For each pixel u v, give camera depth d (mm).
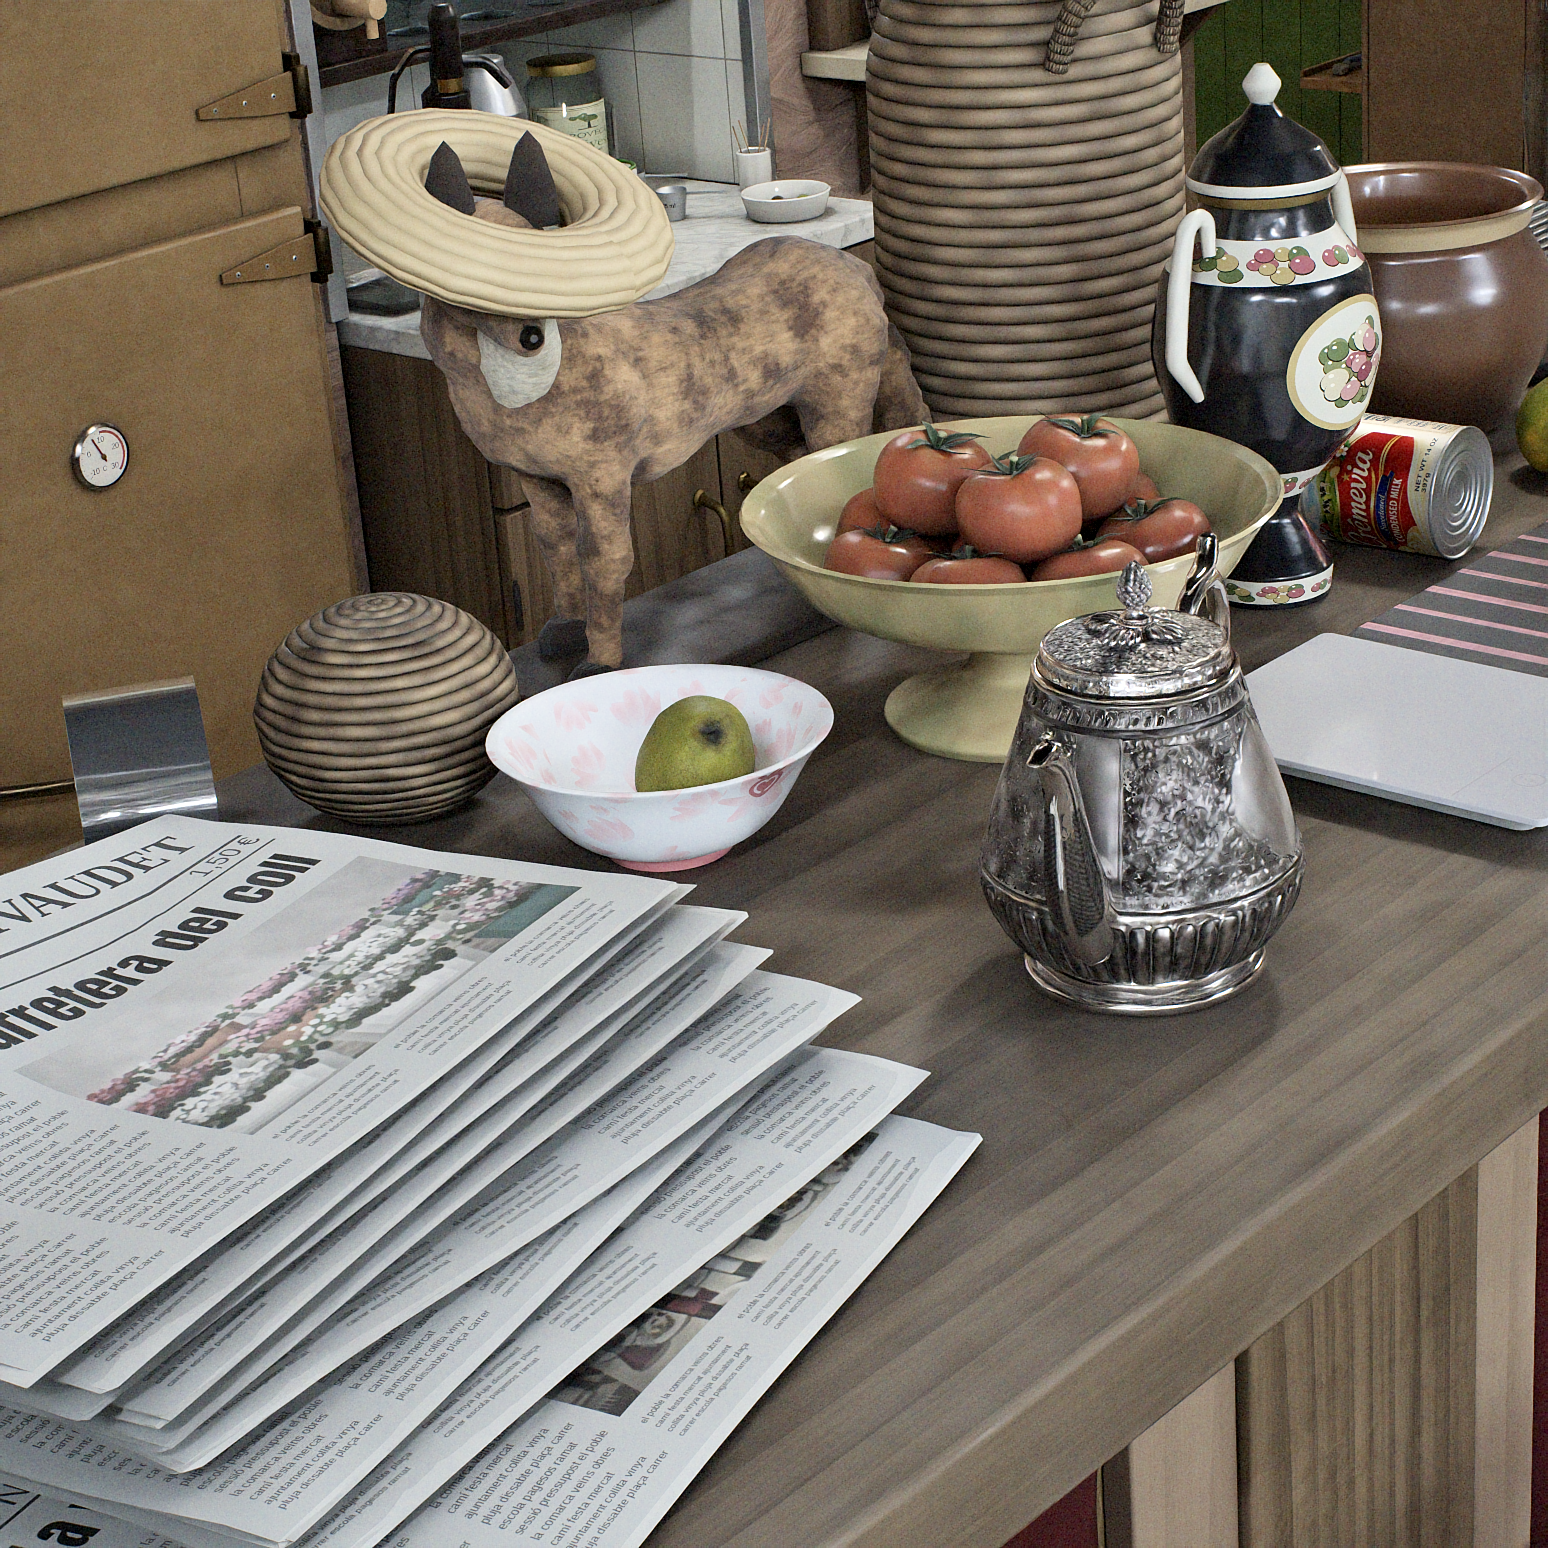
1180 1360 1245
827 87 3941
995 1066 1405
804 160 3937
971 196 1946
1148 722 1388
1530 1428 1776
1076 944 1394
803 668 1870
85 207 3131
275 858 1456
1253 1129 1338
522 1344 1189
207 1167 1193
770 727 1666
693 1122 1300
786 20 3861
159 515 3243
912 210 1975
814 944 1531
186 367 3230
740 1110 1343
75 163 3080
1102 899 1379
